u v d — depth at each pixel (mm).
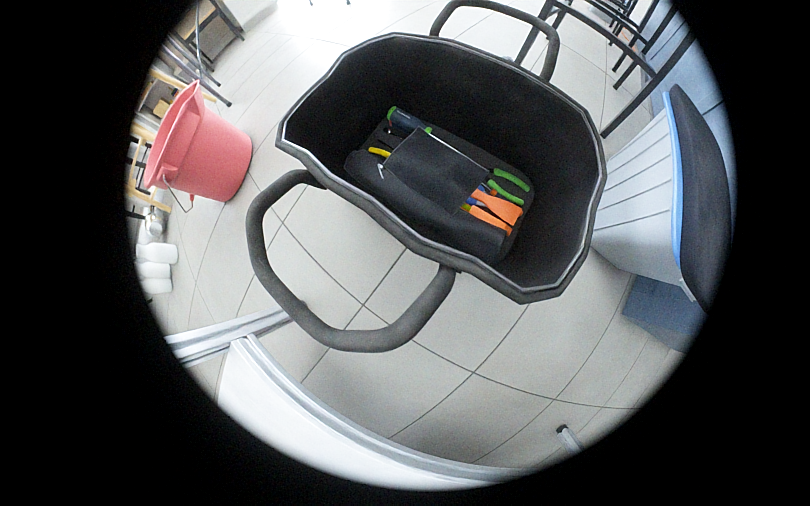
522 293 137
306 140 272
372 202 149
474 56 203
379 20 633
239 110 543
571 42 581
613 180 344
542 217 293
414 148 367
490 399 266
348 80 286
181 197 449
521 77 194
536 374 278
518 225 369
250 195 428
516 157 369
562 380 261
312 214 407
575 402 223
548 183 331
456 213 326
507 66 189
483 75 229
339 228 396
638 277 308
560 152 272
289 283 361
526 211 376
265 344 305
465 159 356
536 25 175
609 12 283
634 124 454
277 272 368
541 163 331
